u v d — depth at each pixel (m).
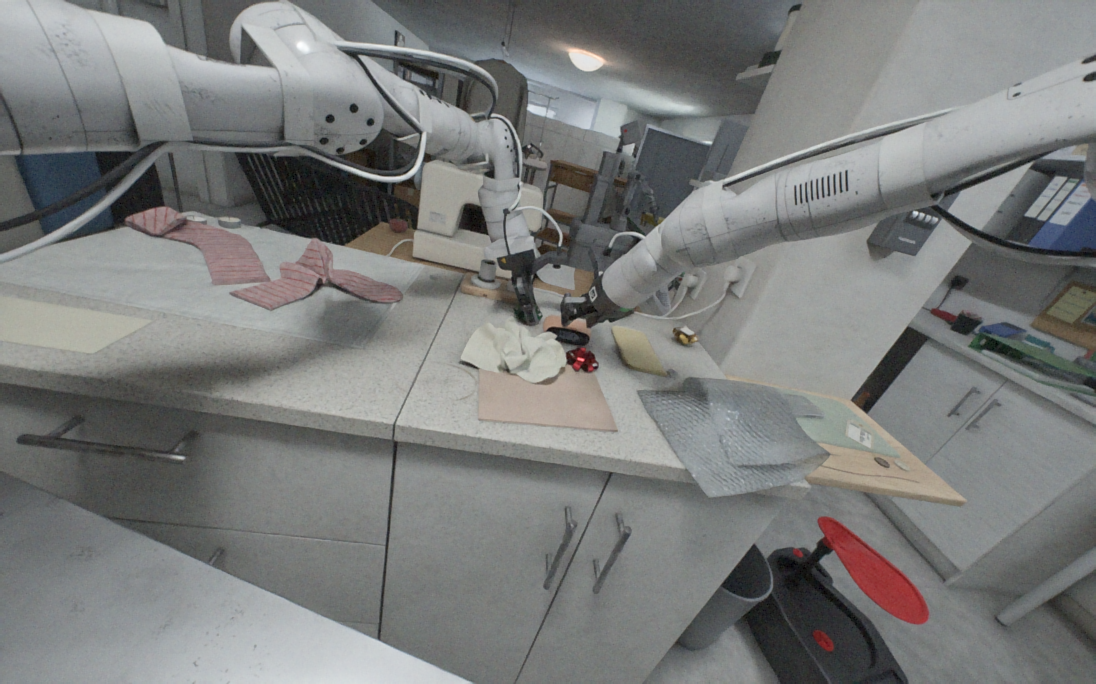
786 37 0.993
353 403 0.478
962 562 1.556
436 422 0.486
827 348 0.935
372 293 0.717
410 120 0.469
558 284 1.353
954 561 1.581
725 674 1.100
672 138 3.266
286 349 0.533
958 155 0.263
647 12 2.542
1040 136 0.233
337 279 0.701
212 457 0.496
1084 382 1.598
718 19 2.322
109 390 0.422
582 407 0.587
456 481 0.542
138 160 0.256
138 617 0.269
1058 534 1.460
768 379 0.971
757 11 2.073
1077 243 1.697
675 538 0.635
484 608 0.705
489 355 0.638
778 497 0.599
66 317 0.477
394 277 0.821
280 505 0.545
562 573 0.665
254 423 0.474
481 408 0.525
